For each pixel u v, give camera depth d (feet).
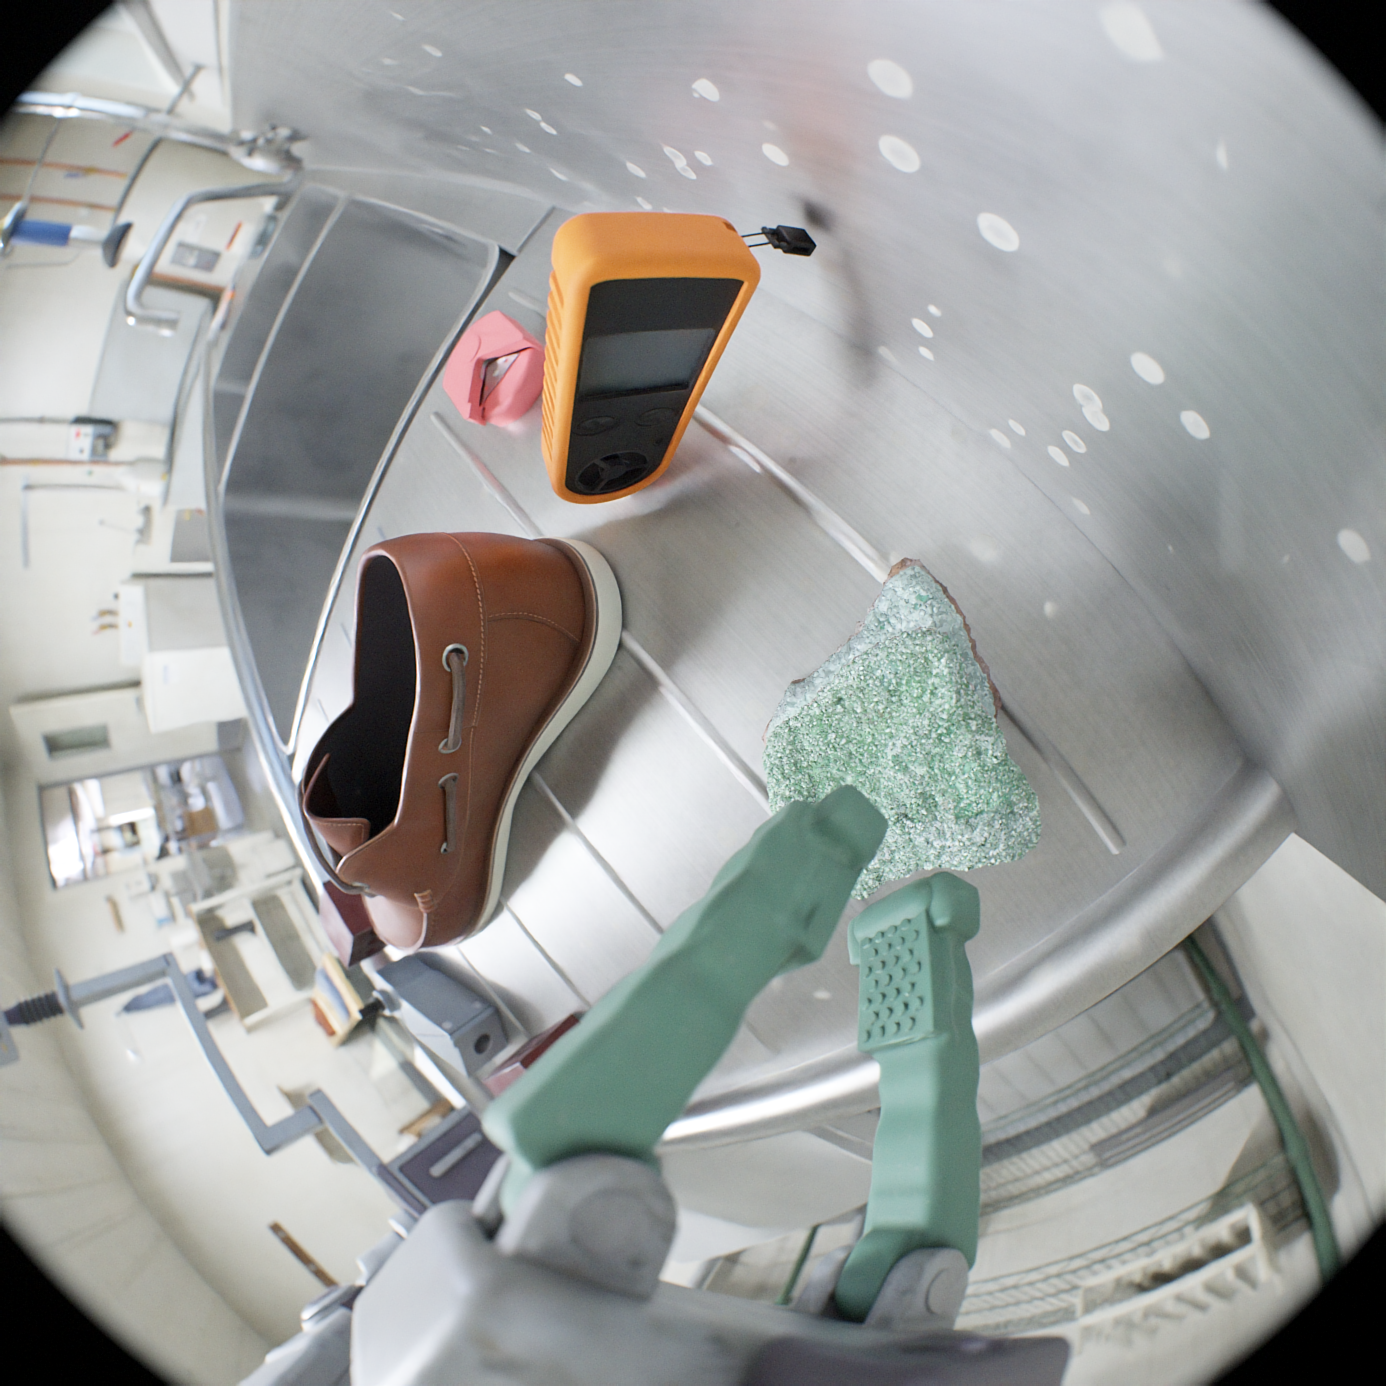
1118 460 0.260
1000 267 0.195
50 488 3.131
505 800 0.764
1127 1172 1.458
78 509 3.947
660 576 0.647
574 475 0.547
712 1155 1.056
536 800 0.791
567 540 0.637
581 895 0.772
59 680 4.951
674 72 0.169
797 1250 2.909
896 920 0.336
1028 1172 2.238
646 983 0.198
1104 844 0.426
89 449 3.468
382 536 0.937
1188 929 0.321
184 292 3.427
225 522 1.755
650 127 0.261
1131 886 0.392
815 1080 0.566
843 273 0.352
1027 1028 0.407
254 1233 2.523
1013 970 0.461
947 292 0.265
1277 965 0.813
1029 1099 2.778
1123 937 0.366
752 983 0.221
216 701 7.330
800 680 0.555
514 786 0.759
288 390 1.691
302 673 1.653
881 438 0.504
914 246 0.239
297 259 2.020
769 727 0.561
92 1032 2.959
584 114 0.274
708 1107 0.668
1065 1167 1.992
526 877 0.829
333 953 8.405
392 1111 6.994
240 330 2.096
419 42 0.164
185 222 2.061
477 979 0.960
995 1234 1.805
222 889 7.810
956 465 0.471
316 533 2.231
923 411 0.478
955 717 0.422
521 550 0.535
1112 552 0.384
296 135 0.629
